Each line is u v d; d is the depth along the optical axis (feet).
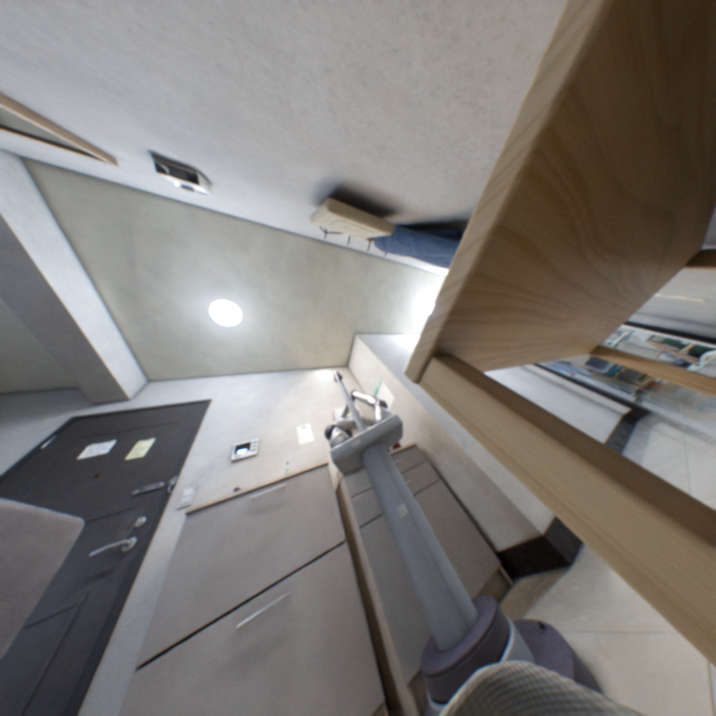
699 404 4.176
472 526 3.384
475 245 0.355
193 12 0.549
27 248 3.326
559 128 0.268
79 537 3.024
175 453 4.436
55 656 2.200
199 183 2.007
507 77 0.535
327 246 6.236
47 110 1.364
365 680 2.073
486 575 2.826
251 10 0.513
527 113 0.276
